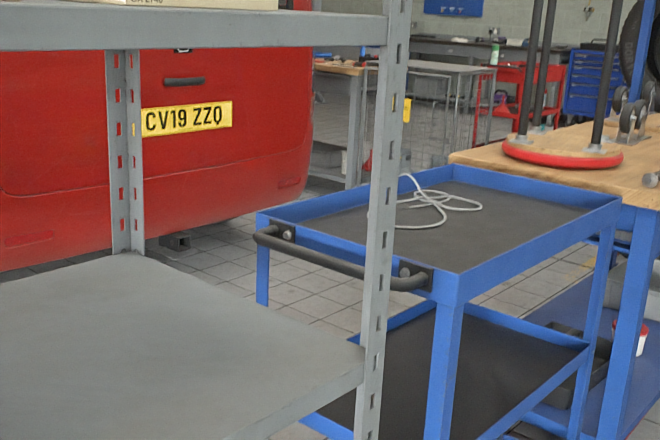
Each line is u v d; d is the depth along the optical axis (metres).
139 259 1.108
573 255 4.072
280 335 0.880
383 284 0.813
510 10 9.378
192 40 0.540
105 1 0.601
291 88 3.514
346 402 1.501
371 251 0.828
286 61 3.450
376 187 0.805
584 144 2.006
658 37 3.612
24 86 2.501
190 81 2.961
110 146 1.078
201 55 3.030
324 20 0.645
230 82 3.183
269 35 0.598
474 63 9.854
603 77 1.851
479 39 9.376
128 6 0.537
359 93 4.715
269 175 3.516
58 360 0.794
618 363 1.868
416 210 1.619
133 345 0.837
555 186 1.746
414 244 1.386
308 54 3.581
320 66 4.805
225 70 3.147
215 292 0.999
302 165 3.716
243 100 3.265
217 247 3.908
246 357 0.822
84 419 0.687
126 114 1.087
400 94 0.754
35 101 2.538
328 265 1.190
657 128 2.606
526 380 1.629
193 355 0.820
